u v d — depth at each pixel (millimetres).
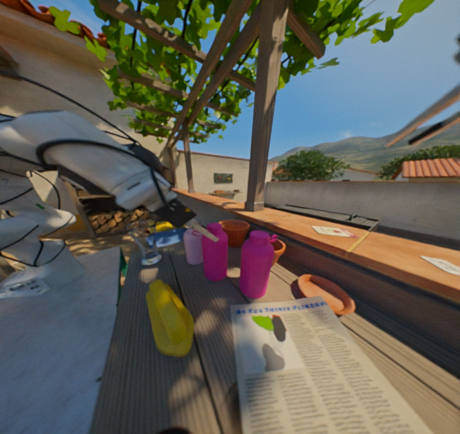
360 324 238
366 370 180
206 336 219
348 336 217
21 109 1521
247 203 709
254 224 610
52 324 355
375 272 285
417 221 1993
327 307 248
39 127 133
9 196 366
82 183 194
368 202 2405
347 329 231
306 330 228
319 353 198
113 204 2291
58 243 482
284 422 141
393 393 161
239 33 614
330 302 276
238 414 146
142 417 144
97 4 523
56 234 2037
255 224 604
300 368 181
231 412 147
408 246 325
